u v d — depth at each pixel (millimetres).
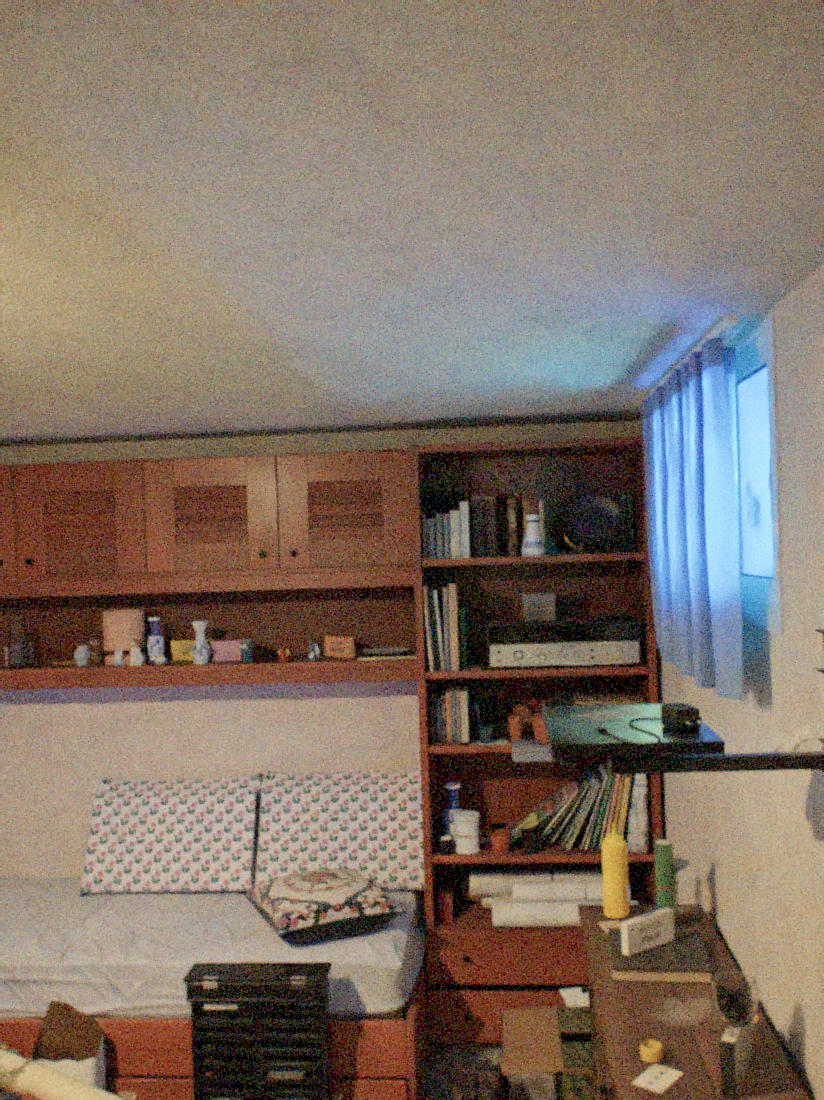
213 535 3953
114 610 4193
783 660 2118
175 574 3966
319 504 3917
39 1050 3276
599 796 3808
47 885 4172
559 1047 3243
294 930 3372
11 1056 3124
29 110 1066
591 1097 3096
